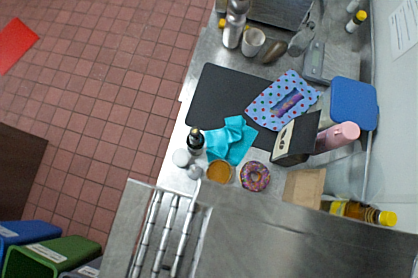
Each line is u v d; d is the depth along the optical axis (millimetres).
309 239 327
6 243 993
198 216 465
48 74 1861
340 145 606
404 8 640
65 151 1699
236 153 779
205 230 332
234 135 782
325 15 928
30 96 1814
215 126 803
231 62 868
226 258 322
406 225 489
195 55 932
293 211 337
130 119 1759
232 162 762
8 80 1855
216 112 815
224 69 857
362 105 673
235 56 874
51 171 1661
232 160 773
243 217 337
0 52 1918
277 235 329
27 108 1786
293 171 726
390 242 323
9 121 1760
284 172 767
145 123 1751
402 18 653
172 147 789
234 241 328
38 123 1754
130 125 1747
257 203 341
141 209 406
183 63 1875
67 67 1875
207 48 883
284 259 321
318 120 553
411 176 519
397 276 308
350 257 319
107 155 1691
